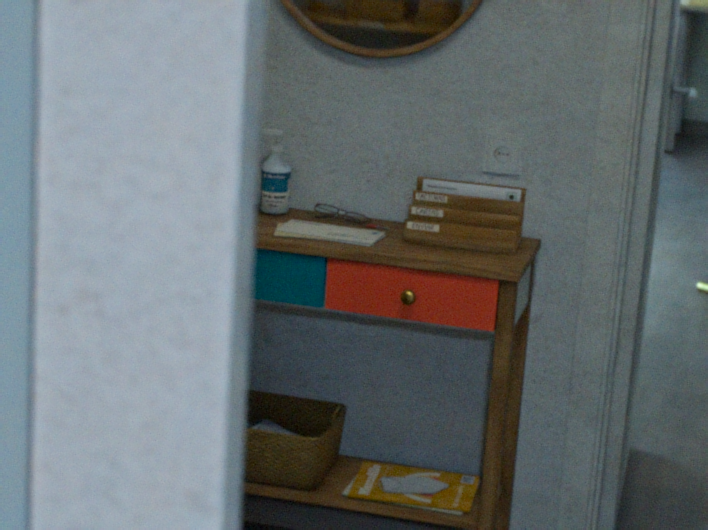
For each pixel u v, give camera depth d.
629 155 3.916
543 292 4.042
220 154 0.900
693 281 6.726
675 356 5.831
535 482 4.161
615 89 3.877
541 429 4.125
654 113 3.989
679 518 4.547
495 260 3.796
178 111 0.899
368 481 4.063
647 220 4.054
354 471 4.138
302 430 4.216
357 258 3.796
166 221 0.916
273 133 4.020
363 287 3.820
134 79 0.901
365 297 3.824
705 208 7.900
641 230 4.062
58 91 0.913
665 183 8.340
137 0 0.890
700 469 4.882
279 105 4.086
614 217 3.947
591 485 4.128
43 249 0.937
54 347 0.950
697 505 4.637
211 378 0.932
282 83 4.071
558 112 3.932
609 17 3.841
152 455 0.952
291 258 3.844
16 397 0.972
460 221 3.898
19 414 0.974
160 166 0.909
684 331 6.104
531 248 3.912
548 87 3.924
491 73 3.947
